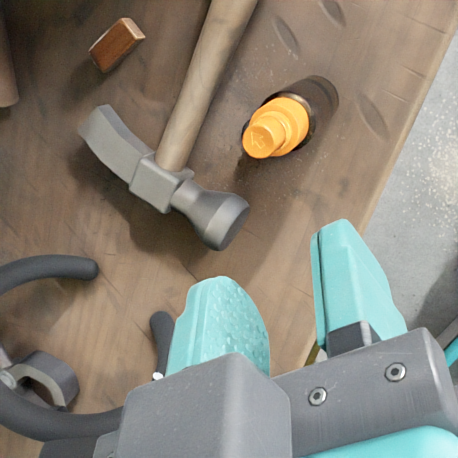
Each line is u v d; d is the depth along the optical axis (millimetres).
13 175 421
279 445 107
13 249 452
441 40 283
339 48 302
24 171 416
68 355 477
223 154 352
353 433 107
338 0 293
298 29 306
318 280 152
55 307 460
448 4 276
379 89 303
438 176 912
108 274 425
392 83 299
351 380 116
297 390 122
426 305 1006
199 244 384
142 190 349
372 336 129
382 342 117
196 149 357
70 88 374
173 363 164
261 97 328
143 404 115
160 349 390
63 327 466
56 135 393
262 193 352
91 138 360
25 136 403
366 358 117
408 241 973
